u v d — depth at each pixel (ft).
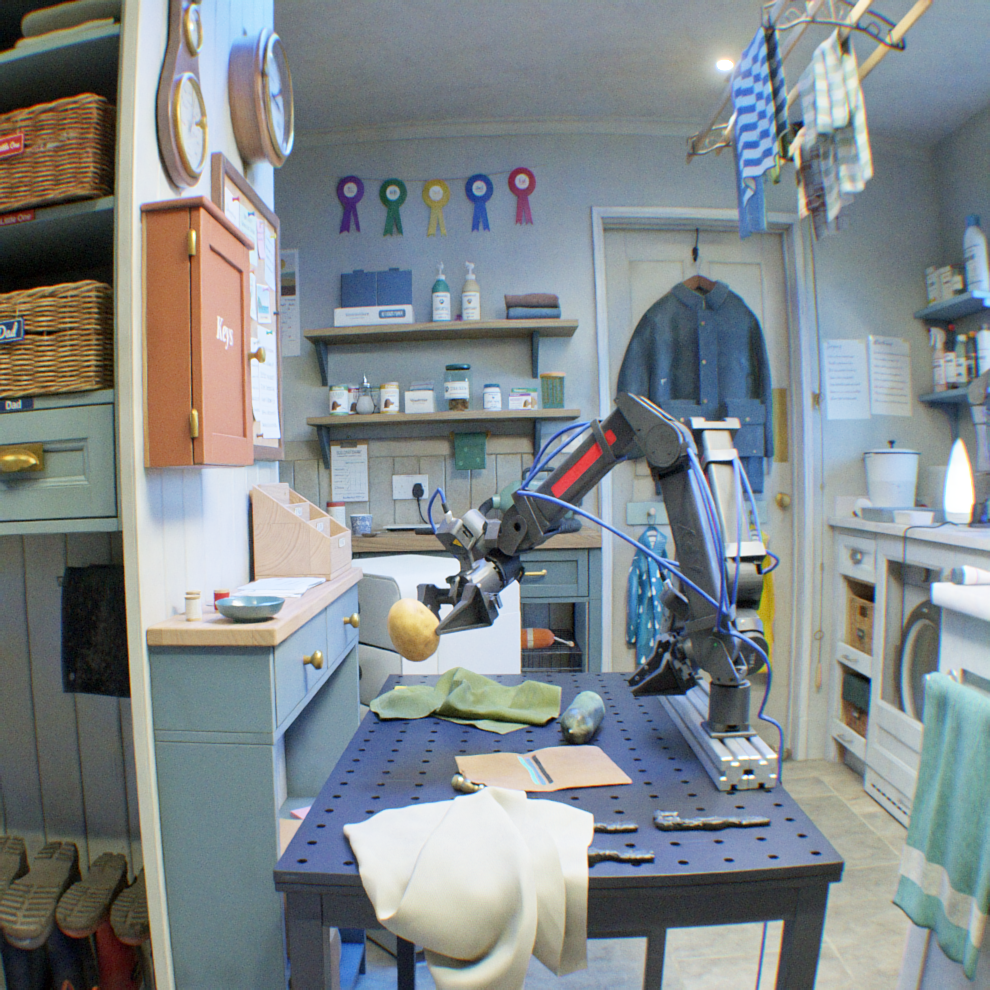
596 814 3.451
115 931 4.570
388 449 11.838
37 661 5.488
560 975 2.977
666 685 4.346
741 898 2.850
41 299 4.096
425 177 11.475
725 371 11.183
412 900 2.847
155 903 4.164
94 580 4.939
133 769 5.455
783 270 11.219
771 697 11.714
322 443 11.552
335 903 3.070
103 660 4.961
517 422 11.584
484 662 7.210
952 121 9.321
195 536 4.819
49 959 5.210
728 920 2.862
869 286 10.746
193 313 3.991
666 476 4.031
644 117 10.895
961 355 9.658
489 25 8.593
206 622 4.179
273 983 4.165
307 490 12.027
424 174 11.473
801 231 10.770
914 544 8.527
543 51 9.170
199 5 4.429
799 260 10.814
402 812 3.460
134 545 4.026
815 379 10.978
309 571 5.805
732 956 6.650
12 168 4.036
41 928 4.532
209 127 4.982
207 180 4.976
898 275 10.662
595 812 3.474
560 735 4.586
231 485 5.517
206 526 5.013
